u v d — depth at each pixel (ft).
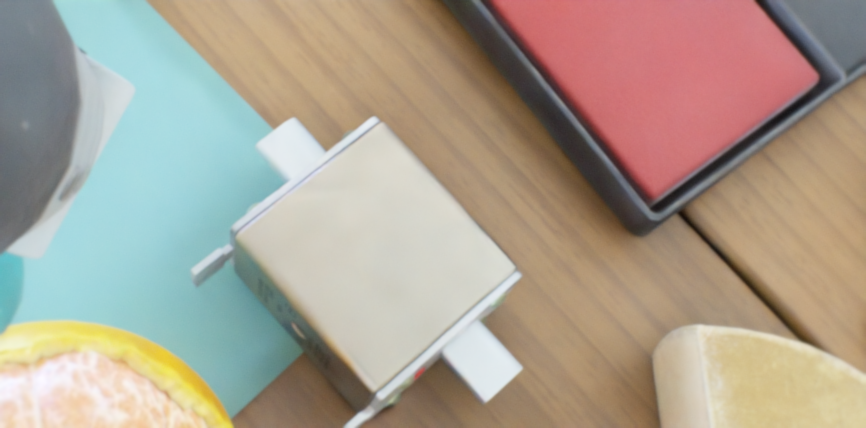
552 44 1.005
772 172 1.048
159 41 0.999
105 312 0.915
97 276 0.924
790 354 0.885
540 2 1.017
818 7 1.104
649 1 1.035
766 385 0.873
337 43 1.025
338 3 1.039
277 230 0.857
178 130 0.975
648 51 1.017
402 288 0.857
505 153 1.014
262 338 0.927
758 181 1.043
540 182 1.010
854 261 1.030
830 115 1.077
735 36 1.036
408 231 0.872
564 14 1.017
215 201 0.959
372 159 0.887
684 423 0.901
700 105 1.007
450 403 0.933
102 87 0.278
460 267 0.869
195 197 0.958
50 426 0.674
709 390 0.863
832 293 1.017
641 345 0.974
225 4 1.022
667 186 0.977
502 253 0.879
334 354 0.841
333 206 0.870
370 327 0.843
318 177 0.876
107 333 0.735
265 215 0.860
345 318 0.843
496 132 1.020
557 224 0.999
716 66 1.022
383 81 1.020
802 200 1.043
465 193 0.996
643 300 0.988
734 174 1.041
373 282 0.855
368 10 1.041
